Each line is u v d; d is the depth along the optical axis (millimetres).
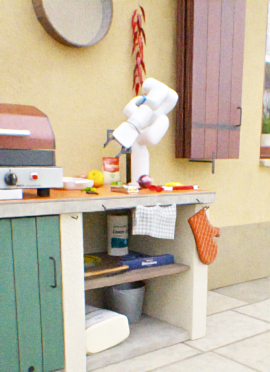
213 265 3700
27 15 2492
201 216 2545
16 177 1899
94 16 2725
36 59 2558
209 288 3716
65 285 2136
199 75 3009
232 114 3270
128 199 2235
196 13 2910
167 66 3101
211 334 2832
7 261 1950
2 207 1866
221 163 3563
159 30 3016
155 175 3190
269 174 3937
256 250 4002
